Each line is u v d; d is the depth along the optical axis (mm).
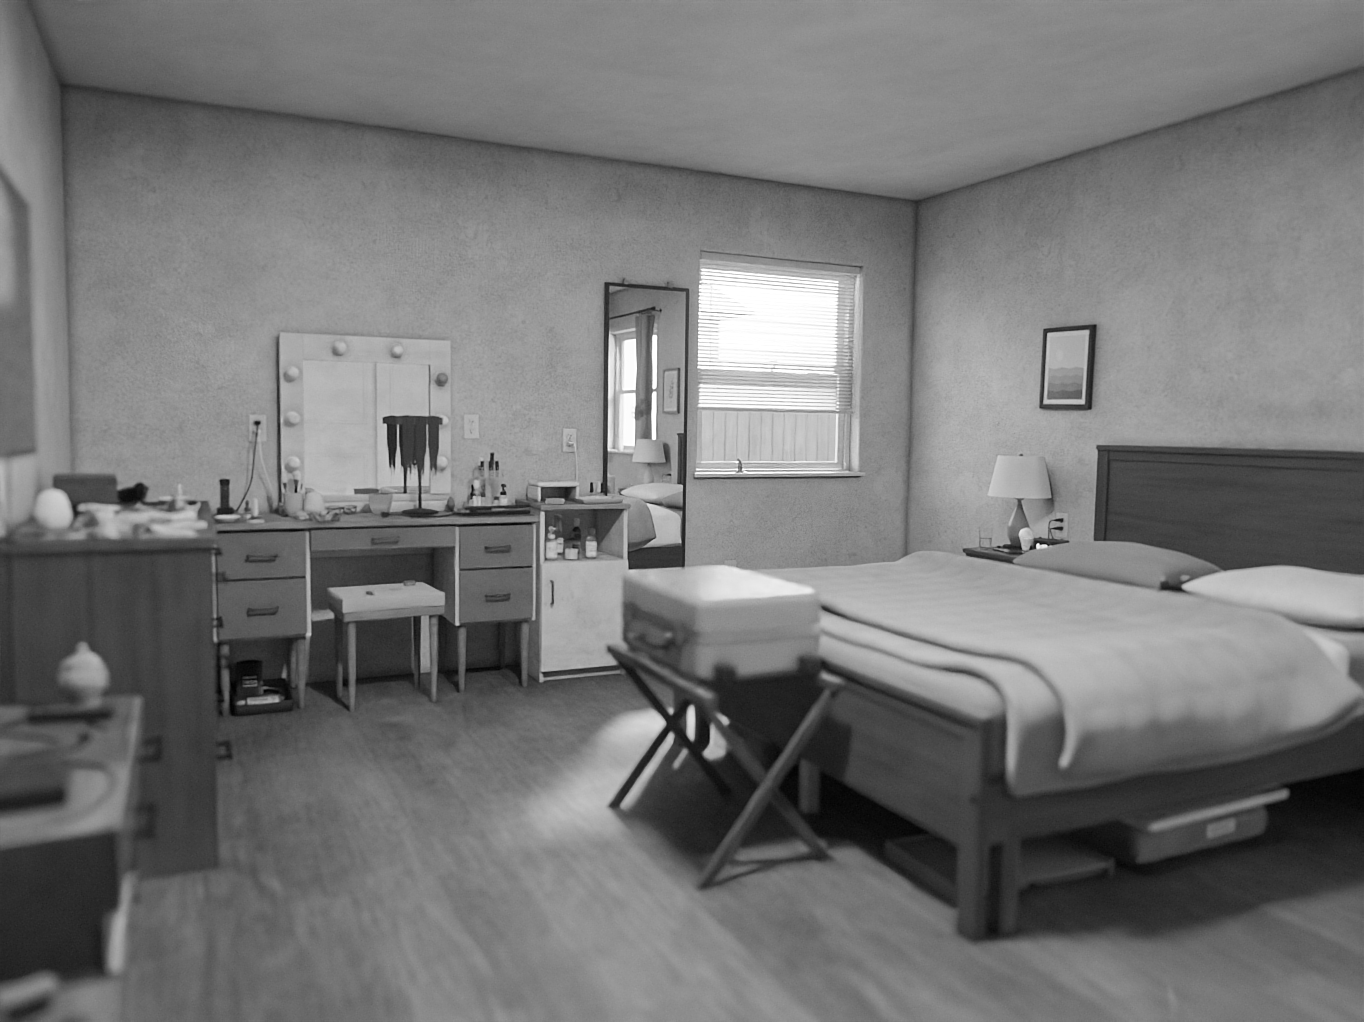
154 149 4104
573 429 4956
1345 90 3612
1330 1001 2095
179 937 2281
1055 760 2320
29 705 2304
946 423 5551
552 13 3201
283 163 4313
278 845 2783
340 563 4538
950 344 5509
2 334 1914
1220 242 4060
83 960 1630
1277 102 3837
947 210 5510
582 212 4896
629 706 4217
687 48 3479
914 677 2537
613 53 3536
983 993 2105
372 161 4466
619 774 3393
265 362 4342
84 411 4068
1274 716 2537
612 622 4699
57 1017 1400
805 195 5421
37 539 2460
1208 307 4113
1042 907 2490
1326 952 2294
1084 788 2428
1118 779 2426
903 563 4012
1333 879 2673
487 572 4351
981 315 5290
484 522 4316
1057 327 4797
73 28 3386
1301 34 3275
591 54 3549
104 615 2488
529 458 4876
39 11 3248
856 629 2913
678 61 3604
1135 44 3380
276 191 4309
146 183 4101
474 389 4737
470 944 2270
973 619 2951
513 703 4235
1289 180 3801
